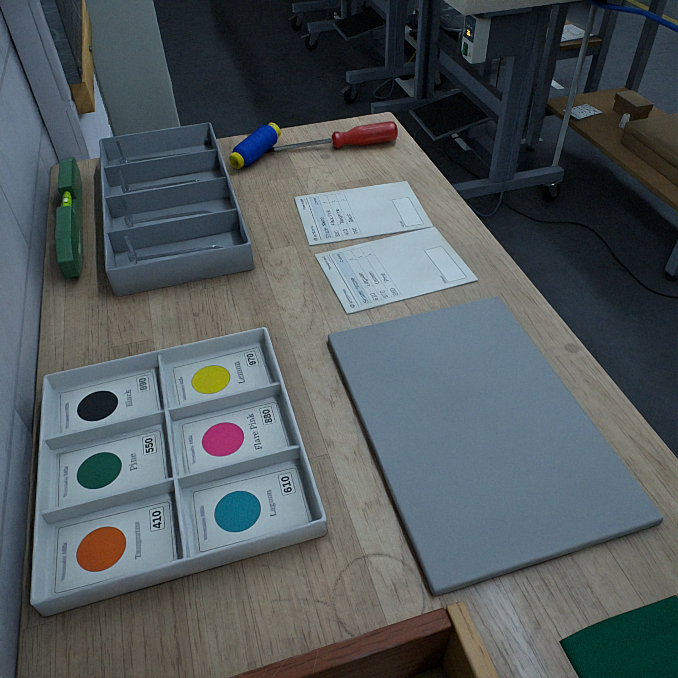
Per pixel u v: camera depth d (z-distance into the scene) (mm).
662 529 445
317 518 452
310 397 540
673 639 391
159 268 633
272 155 849
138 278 633
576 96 2463
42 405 512
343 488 475
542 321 602
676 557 430
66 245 644
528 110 2605
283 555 437
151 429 514
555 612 405
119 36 1644
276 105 2926
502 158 2064
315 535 441
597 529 436
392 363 554
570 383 545
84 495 468
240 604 413
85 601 410
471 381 537
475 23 1658
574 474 469
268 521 449
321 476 483
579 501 452
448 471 473
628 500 452
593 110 2338
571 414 509
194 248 674
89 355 582
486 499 455
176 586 423
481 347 566
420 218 729
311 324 606
